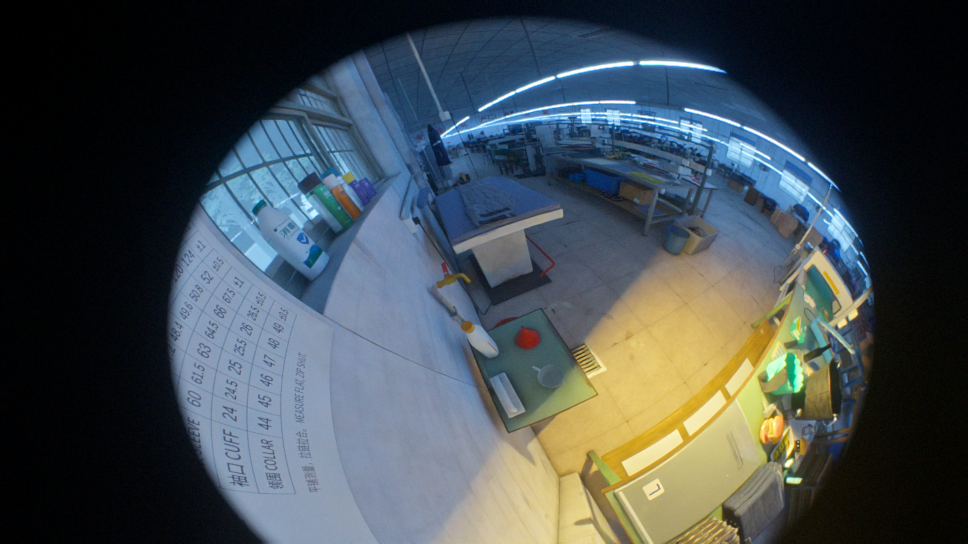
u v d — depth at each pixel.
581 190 2.684
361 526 0.057
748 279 1.332
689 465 0.345
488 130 10.396
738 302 1.251
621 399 1.151
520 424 0.578
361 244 0.313
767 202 1.639
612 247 1.837
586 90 3.344
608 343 1.360
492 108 7.413
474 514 0.201
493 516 0.231
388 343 0.302
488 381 0.668
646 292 1.507
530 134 2.499
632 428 1.038
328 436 0.105
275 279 0.172
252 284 0.064
